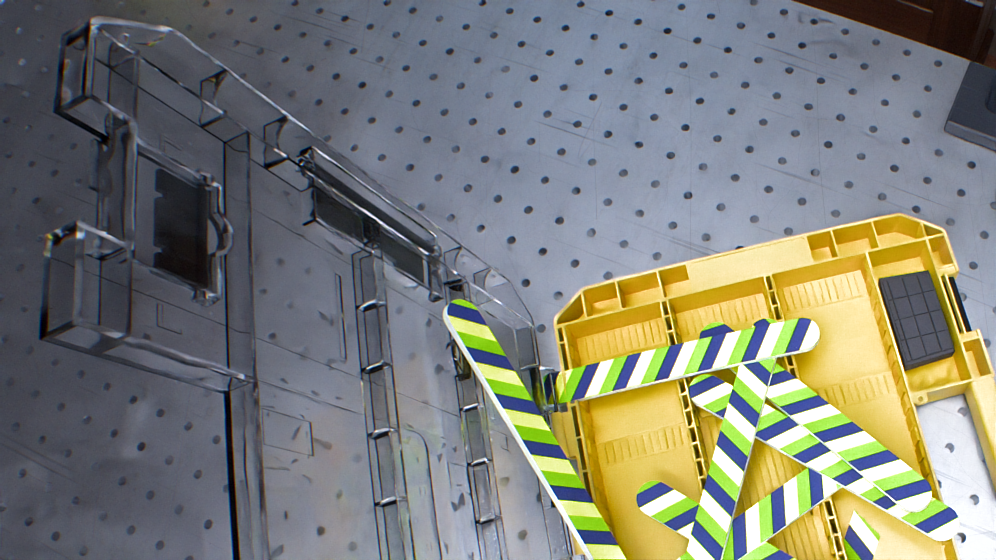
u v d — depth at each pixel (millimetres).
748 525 404
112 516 430
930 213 489
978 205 491
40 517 429
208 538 429
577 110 503
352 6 524
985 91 500
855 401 453
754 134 501
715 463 409
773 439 418
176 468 438
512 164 492
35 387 449
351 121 500
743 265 451
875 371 457
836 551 410
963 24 1095
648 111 504
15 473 435
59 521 429
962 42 1129
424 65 511
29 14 522
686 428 432
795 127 503
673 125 502
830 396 454
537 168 492
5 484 433
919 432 427
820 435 411
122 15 521
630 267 475
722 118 504
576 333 455
